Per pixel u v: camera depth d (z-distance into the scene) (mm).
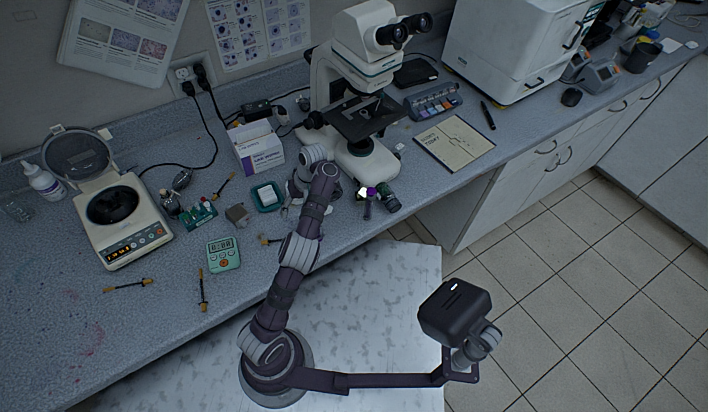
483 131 1183
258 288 852
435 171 1078
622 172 2101
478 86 1265
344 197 1011
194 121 1131
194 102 1084
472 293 503
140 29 868
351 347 891
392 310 948
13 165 926
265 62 1146
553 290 1858
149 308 816
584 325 1760
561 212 2140
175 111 1070
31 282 839
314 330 911
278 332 612
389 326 924
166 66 964
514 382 1603
